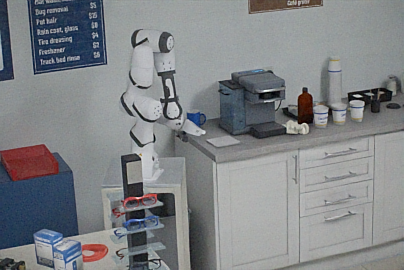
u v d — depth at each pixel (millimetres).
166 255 4946
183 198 4702
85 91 5021
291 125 5044
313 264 5292
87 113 5060
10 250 3667
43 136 4998
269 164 4922
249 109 5064
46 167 4796
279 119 5286
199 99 5298
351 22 5548
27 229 4720
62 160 4907
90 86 5024
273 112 5127
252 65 5369
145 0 5009
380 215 5301
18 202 4661
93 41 4958
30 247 3690
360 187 5189
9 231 4684
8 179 4653
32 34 4817
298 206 5059
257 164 4885
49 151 4865
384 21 5639
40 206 4713
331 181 5099
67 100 4995
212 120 5325
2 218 4650
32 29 4809
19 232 4707
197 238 5192
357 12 5546
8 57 4800
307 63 5508
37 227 4738
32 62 4861
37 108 4941
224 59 5290
